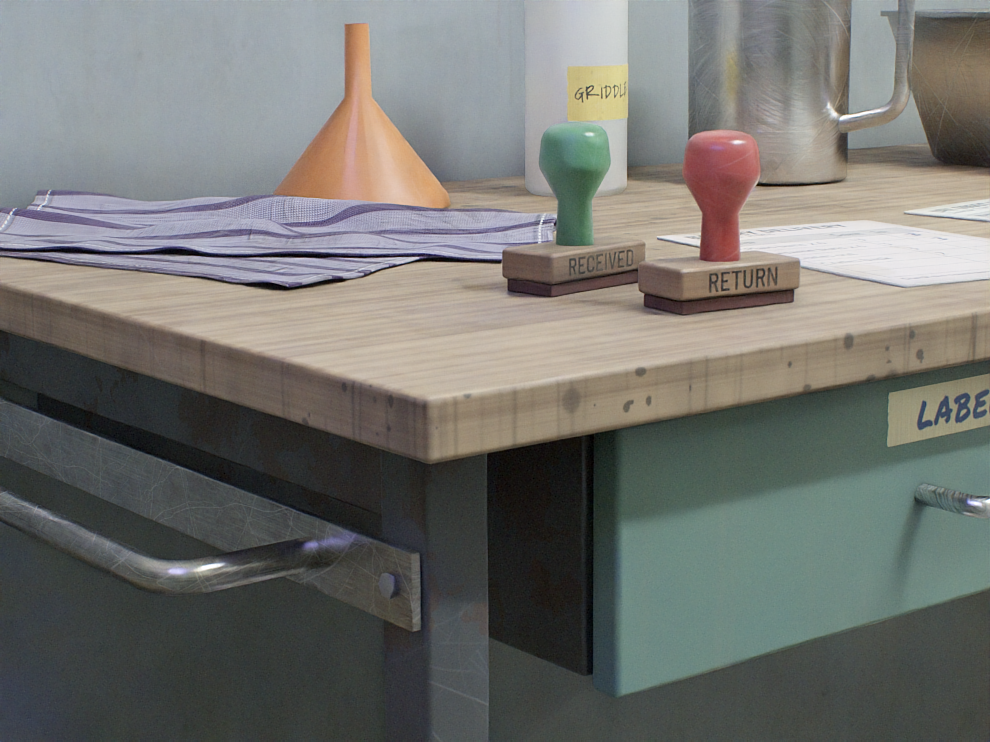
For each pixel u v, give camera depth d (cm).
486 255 101.1
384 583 73.7
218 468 101.5
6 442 100.1
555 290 89.4
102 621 129.8
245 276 95.2
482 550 74.3
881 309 85.5
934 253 101.6
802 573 84.3
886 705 180.7
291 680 139.7
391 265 98.7
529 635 82.4
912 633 181.4
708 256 86.0
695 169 84.9
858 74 166.1
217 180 130.2
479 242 105.5
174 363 81.9
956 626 185.3
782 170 135.8
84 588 128.6
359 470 76.3
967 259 99.4
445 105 140.6
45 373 97.6
